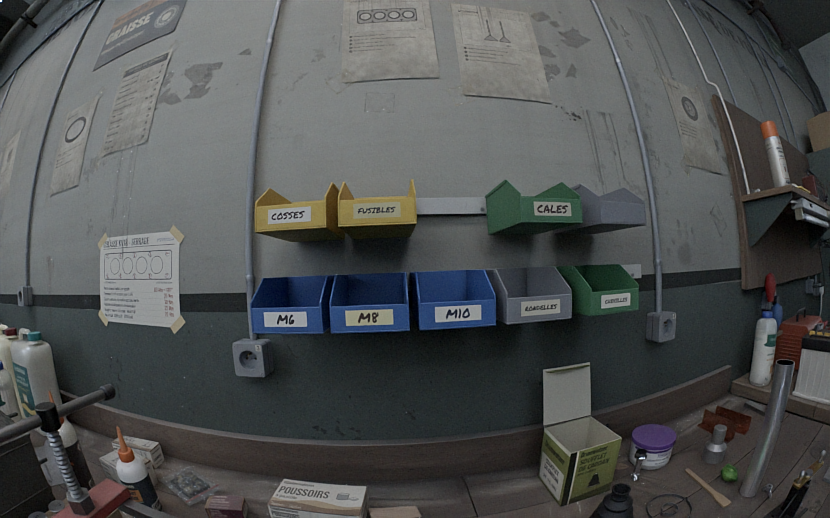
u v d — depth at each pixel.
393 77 0.593
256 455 0.544
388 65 0.593
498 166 0.601
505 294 0.424
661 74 0.635
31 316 0.528
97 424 0.518
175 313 0.564
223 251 0.573
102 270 0.553
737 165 0.603
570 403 0.530
